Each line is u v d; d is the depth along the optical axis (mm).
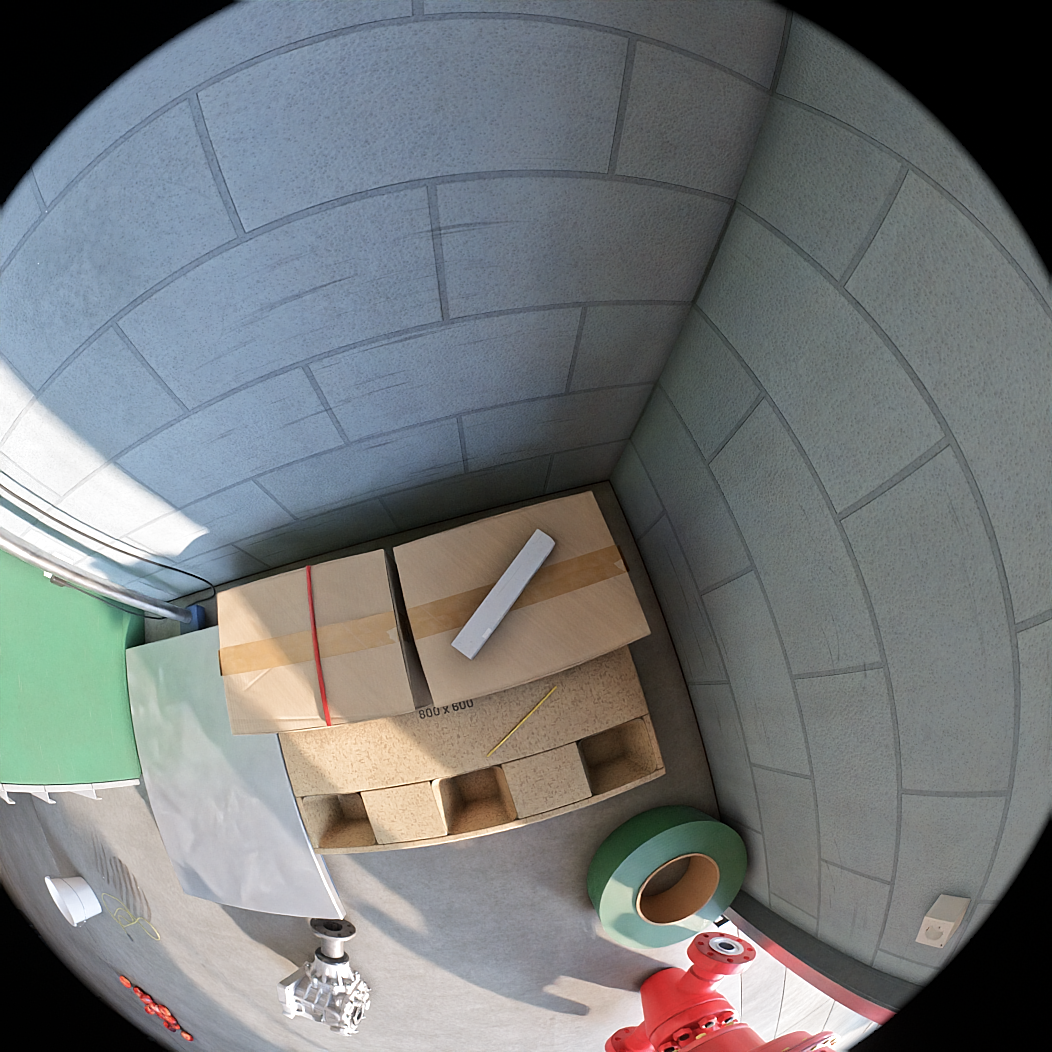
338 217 252
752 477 492
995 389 87
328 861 663
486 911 634
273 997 385
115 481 407
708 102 148
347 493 735
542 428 728
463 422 644
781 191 213
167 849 510
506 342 495
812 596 413
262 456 541
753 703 580
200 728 667
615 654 745
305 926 565
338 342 406
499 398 610
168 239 172
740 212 291
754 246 307
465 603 576
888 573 276
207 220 182
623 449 896
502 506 1006
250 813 605
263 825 598
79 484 355
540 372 574
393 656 545
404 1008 460
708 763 777
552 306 449
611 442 849
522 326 473
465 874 676
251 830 588
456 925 614
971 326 87
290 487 647
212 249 215
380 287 353
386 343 435
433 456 713
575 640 560
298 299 325
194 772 622
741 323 400
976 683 137
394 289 362
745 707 607
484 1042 396
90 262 121
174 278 216
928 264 100
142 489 461
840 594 359
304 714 507
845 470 316
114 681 635
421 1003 477
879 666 292
